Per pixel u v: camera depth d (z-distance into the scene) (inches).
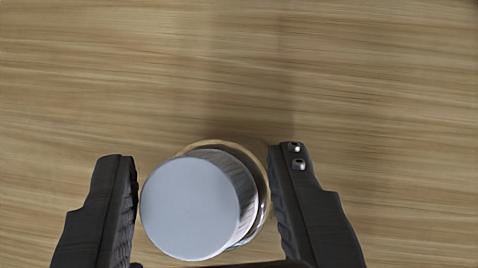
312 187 6.33
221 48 10.14
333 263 5.08
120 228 6.07
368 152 9.71
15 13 10.88
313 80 9.86
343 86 9.77
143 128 10.42
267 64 10.00
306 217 5.80
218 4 10.14
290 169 6.76
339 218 5.75
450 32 9.42
